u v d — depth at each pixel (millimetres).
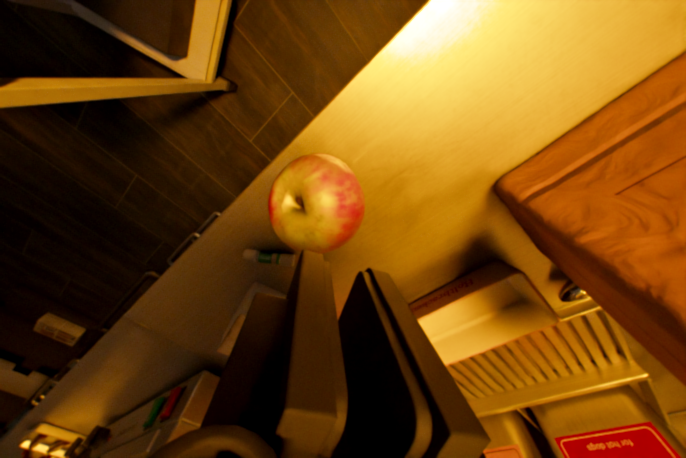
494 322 278
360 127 185
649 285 96
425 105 174
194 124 1103
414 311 267
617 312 144
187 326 342
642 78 158
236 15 884
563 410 321
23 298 1805
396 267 258
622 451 270
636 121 143
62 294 1849
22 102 369
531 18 145
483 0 142
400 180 206
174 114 1085
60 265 1674
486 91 167
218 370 406
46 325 1856
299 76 976
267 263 252
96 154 1213
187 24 713
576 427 304
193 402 339
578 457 288
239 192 1278
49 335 1932
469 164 195
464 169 197
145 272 502
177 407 345
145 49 776
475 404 371
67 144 1194
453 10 146
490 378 341
